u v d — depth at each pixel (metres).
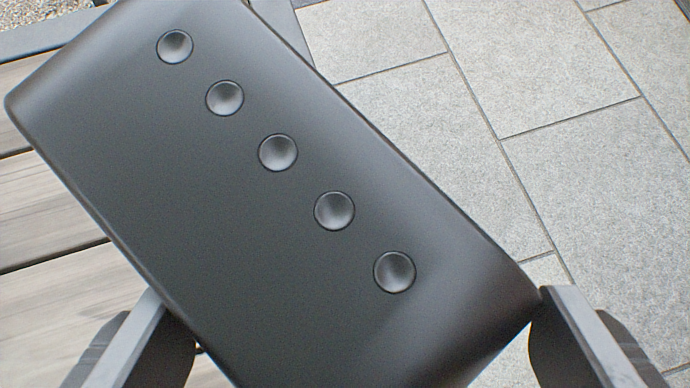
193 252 0.094
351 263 0.092
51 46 0.398
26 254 0.324
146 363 0.088
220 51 0.102
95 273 0.316
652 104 1.218
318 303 0.090
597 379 0.080
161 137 0.099
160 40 0.103
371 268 0.091
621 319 1.009
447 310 0.089
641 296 1.027
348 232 0.093
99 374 0.081
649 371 0.085
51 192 0.343
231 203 0.095
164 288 0.093
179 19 0.104
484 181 1.151
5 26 1.420
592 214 1.106
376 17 1.372
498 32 1.332
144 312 0.096
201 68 0.101
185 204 0.096
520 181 1.148
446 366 0.089
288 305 0.091
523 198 1.129
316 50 1.333
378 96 1.263
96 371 0.082
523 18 1.349
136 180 0.097
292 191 0.095
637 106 1.217
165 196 0.096
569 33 1.320
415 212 0.093
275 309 0.091
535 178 1.148
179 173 0.097
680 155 1.157
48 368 0.293
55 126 0.101
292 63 0.100
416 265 0.091
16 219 0.335
